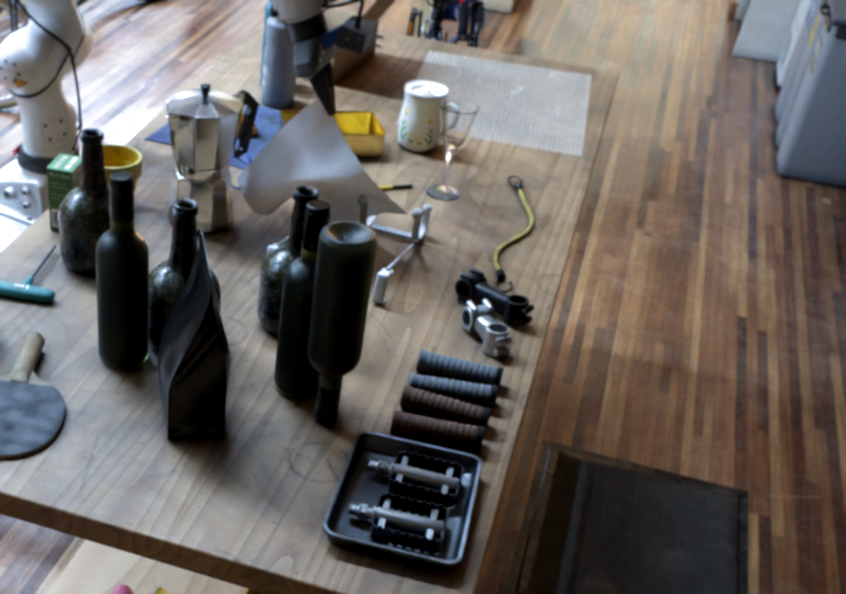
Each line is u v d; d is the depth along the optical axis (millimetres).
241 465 1468
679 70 5386
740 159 4588
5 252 1863
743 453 3016
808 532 2777
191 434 1496
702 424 3109
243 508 1401
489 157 2304
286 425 1543
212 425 1496
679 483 2889
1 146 4214
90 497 1398
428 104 2228
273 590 1332
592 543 2685
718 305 3637
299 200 1601
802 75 4516
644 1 6234
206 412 1480
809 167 4424
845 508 2861
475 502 1441
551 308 1841
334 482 1453
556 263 1964
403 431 1525
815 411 3195
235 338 1706
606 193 4253
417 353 1708
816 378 3332
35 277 1807
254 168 1953
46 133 2231
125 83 4794
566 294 3629
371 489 1444
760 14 5464
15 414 1501
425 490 1415
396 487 1426
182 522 1373
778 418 3156
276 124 2362
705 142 4706
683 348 3416
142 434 1505
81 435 1494
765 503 2855
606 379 3254
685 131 4788
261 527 1376
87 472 1435
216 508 1398
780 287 3758
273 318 1689
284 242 1874
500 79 2664
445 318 1794
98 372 1611
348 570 1327
